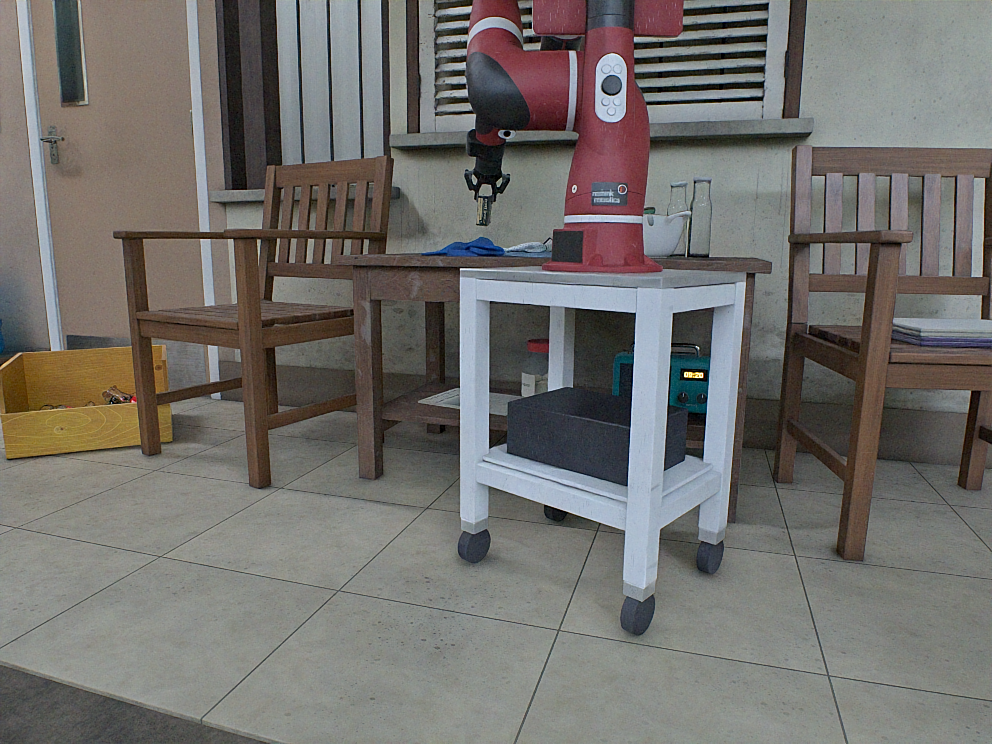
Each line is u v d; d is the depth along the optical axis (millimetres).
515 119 1160
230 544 1351
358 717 858
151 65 2450
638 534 1009
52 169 2679
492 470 1203
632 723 851
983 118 1705
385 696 900
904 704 881
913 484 1720
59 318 2807
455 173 2160
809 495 1644
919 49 1721
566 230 1126
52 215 2721
